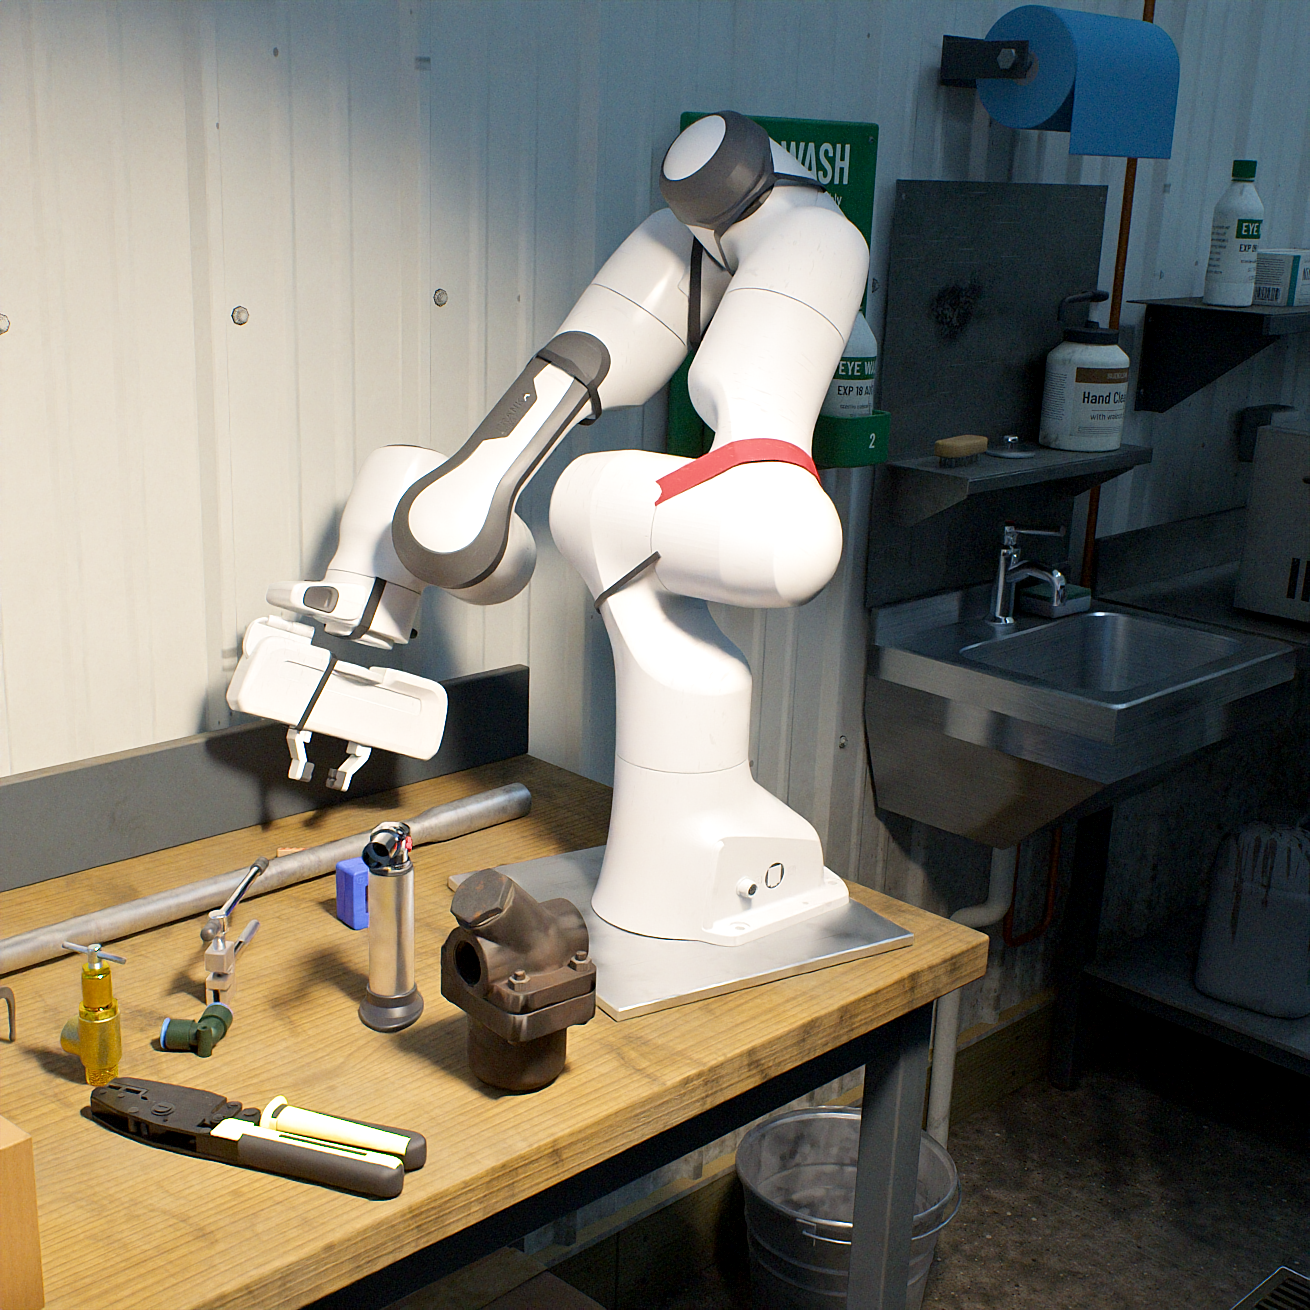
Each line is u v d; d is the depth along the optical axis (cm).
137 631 161.0
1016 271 239.6
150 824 159.4
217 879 147.9
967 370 237.1
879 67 211.3
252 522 167.2
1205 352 261.4
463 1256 118.4
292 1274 103.2
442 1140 115.7
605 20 180.2
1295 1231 257.7
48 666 156.1
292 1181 110.5
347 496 173.7
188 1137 114.2
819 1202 239.0
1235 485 302.2
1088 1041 308.3
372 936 130.1
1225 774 322.8
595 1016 133.1
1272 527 254.7
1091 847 281.5
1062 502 261.3
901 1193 155.5
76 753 159.7
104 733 161.5
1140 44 218.6
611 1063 126.3
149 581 161.0
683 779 141.7
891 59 215.0
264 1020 130.7
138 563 159.4
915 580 240.2
